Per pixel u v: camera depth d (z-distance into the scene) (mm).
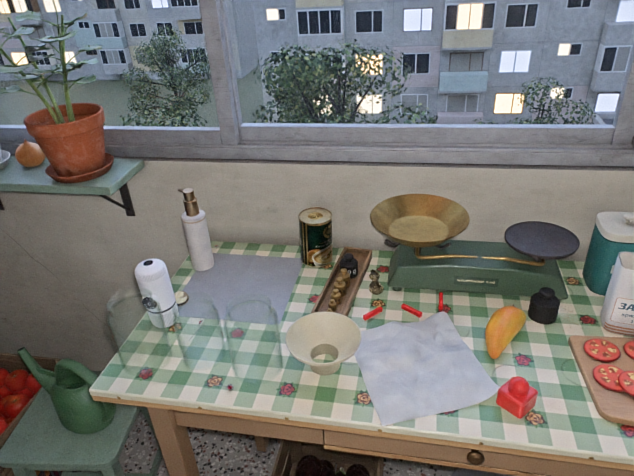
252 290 1191
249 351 1020
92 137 1199
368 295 1150
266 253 1326
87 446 1263
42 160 1328
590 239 1202
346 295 1145
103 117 1222
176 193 1367
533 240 1070
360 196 1263
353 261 1194
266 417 899
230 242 1385
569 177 1136
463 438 825
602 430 818
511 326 981
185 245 1454
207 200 1359
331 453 1647
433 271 1104
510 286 1085
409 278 1125
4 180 1265
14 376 1602
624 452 783
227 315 1117
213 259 1288
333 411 881
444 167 1182
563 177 1139
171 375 978
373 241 1323
